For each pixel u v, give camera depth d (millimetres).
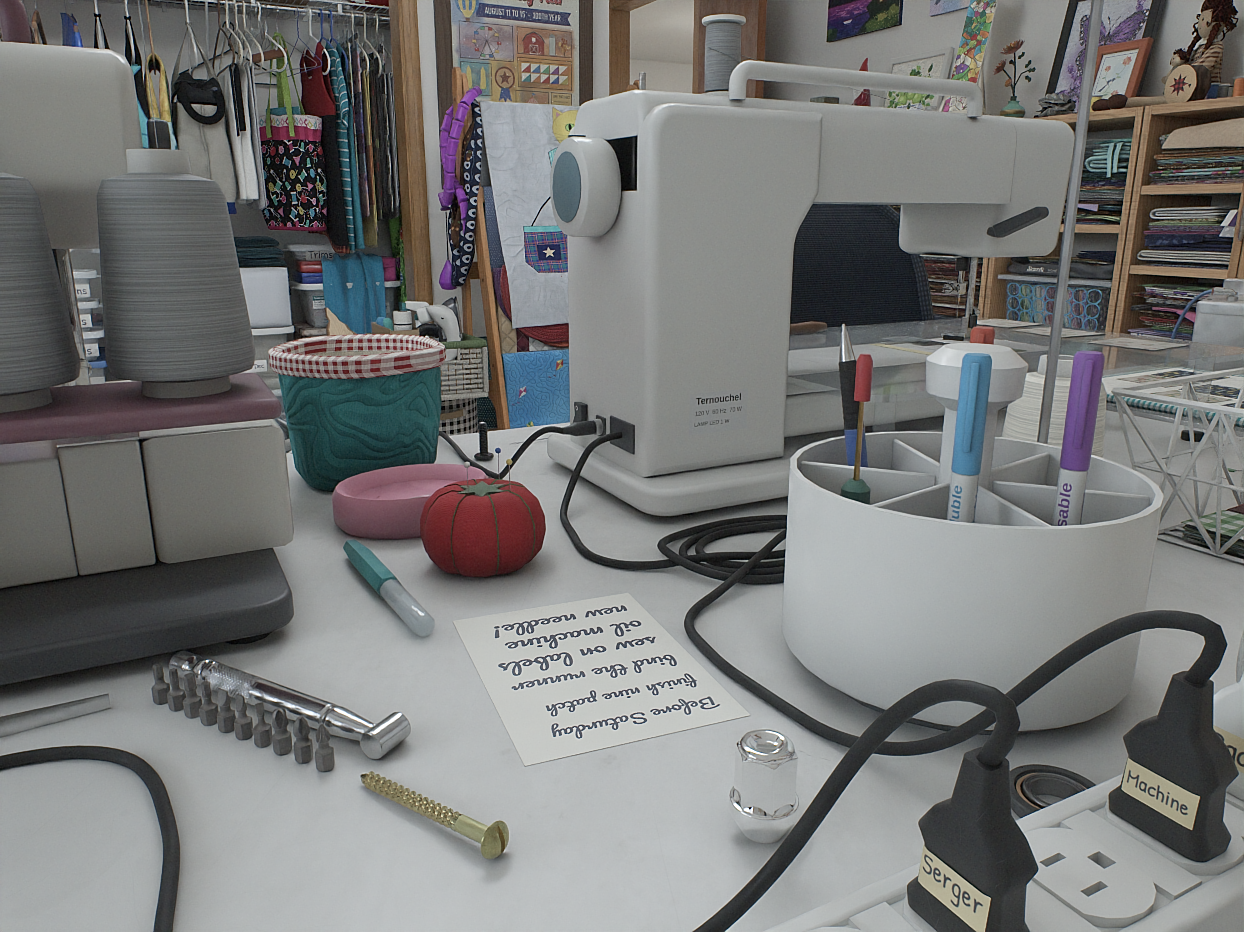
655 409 630
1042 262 2698
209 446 487
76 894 285
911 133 693
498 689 408
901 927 230
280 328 3348
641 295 616
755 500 653
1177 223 2302
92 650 407
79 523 466
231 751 361
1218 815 252
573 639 456
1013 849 211
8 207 371
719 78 665
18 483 449
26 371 380
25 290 379
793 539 407
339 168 3226
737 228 626
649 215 597
